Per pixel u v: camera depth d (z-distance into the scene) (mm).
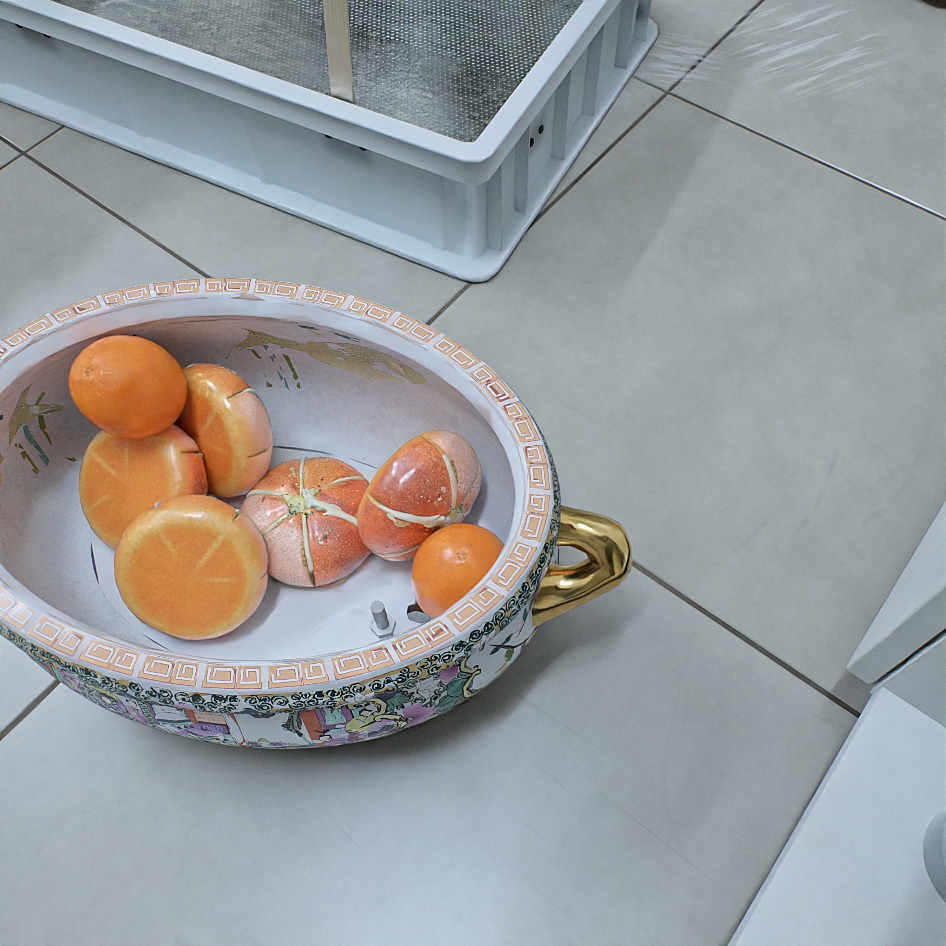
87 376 587
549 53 803
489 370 578
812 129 961
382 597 665
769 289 849
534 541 515
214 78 812
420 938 578
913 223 888
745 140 955
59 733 651
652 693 656
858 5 1070
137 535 603
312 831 613
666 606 690
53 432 688
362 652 484
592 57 907
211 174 933
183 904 592
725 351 813
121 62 882
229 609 622
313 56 951
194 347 690
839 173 926
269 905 590
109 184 944
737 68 1016
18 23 889
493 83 921
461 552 585
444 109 902
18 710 661
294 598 666
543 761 633
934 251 868
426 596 597
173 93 882
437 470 602
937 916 473
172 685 478
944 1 1070
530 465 541
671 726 643
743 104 984
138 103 924
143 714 540
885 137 952
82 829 617
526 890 591
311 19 984
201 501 611
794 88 996
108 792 629
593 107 957
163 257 889
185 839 612
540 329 831
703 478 746
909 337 816
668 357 811
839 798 504
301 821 616
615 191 921
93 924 587
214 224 910
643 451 761
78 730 652
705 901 586
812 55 1025
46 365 629
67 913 591
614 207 909
